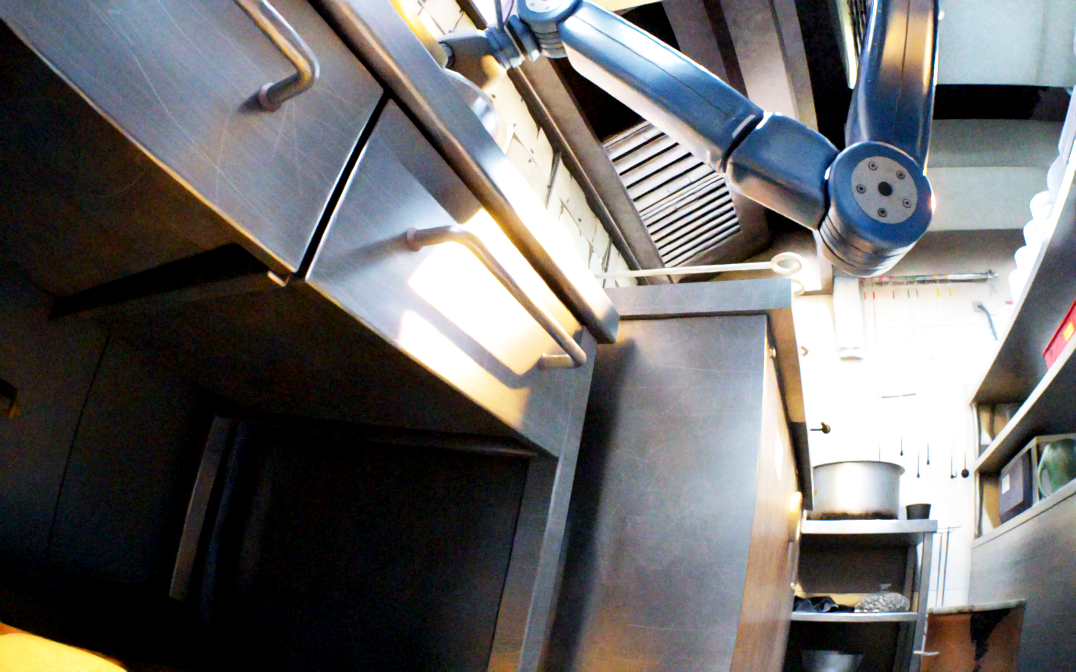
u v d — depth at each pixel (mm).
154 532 775
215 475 851
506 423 482
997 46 1353
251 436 925
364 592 683
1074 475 1204
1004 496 1744
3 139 223
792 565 1257
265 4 213
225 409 844
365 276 342
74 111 199
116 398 742
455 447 618
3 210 317
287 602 726
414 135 384
